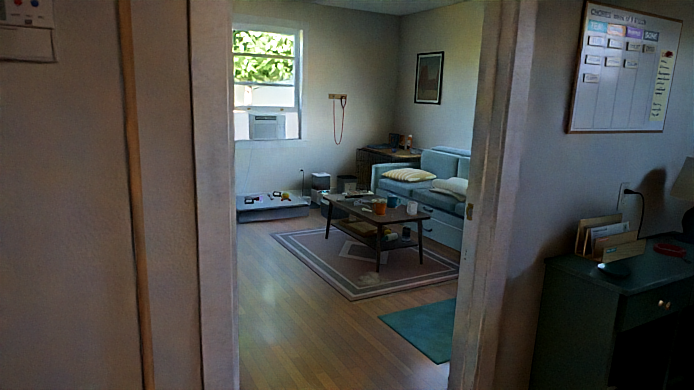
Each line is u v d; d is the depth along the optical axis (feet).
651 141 6.172
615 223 5.862
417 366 7.689
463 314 5.387
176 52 3.075
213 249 3.433
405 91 19.978
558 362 5.420
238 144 17.521
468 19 16.389
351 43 19.004
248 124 17.903
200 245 3.378
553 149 5.202
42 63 2.728
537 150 5.071
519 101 4.693
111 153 3.011
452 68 17.301
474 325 5.294
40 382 3.090
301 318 9.174
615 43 5.243
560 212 5.512
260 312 9.356
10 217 2.812
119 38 2.896
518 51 4.539
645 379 5.910
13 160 2.759
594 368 5.019
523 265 5.377
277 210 16.160
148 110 3.066
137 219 3.091
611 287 4.731
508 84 4.623
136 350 3.364
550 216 5.433
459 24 16.800
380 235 11.523
